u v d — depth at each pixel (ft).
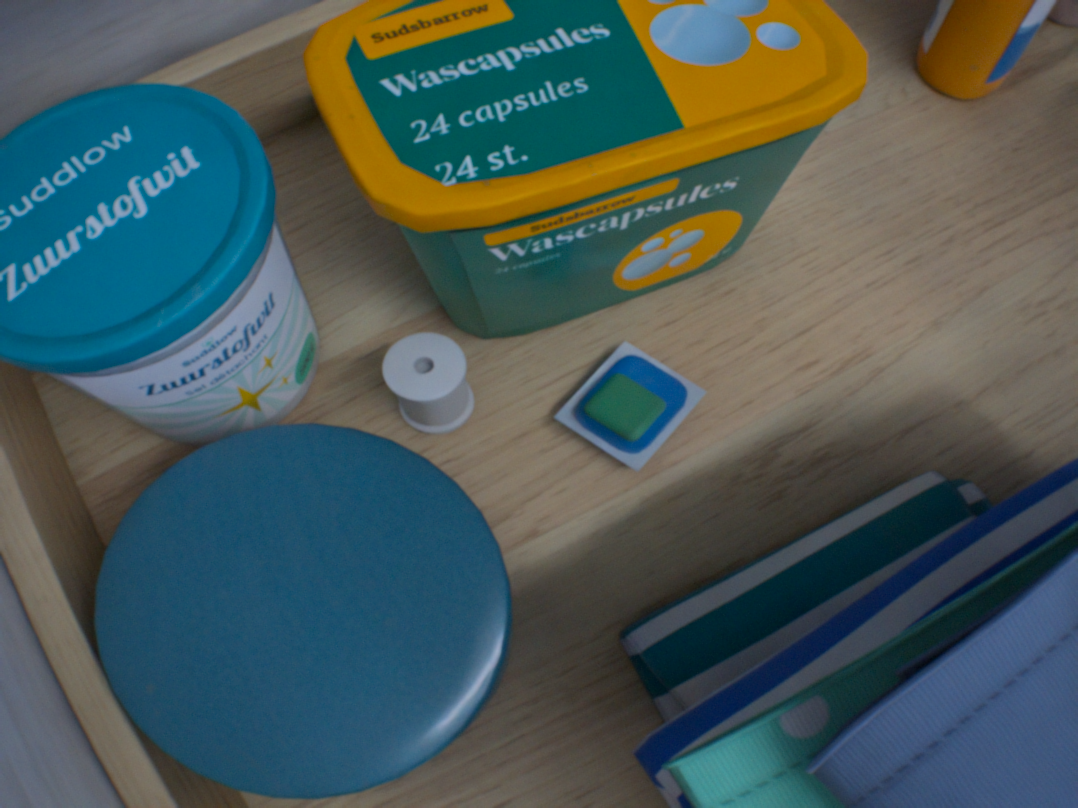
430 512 0.848
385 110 0.830
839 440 1.132
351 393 1.156
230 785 0.752
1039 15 1.150
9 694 0.726
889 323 1.196
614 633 1.041
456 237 0.847
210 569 0.825
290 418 1.143
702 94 0.838
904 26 1.423
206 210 0.790
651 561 1.074
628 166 0.803
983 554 0.883
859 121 1.333
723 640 0.956
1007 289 1.219
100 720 0.810
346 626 0.806
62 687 0.823
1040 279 1.227
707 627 0.964
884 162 1.302
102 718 0.811
